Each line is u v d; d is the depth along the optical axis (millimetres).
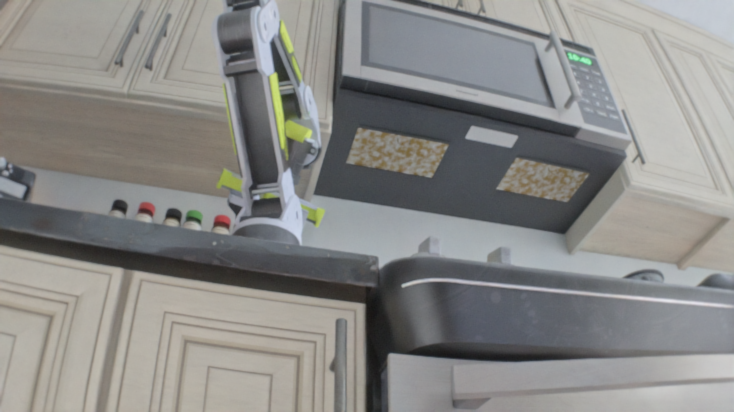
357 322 627
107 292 567
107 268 581
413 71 1330
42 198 1320
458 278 594
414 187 1537
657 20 2113
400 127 1366
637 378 523
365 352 632
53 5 1280
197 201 1448
